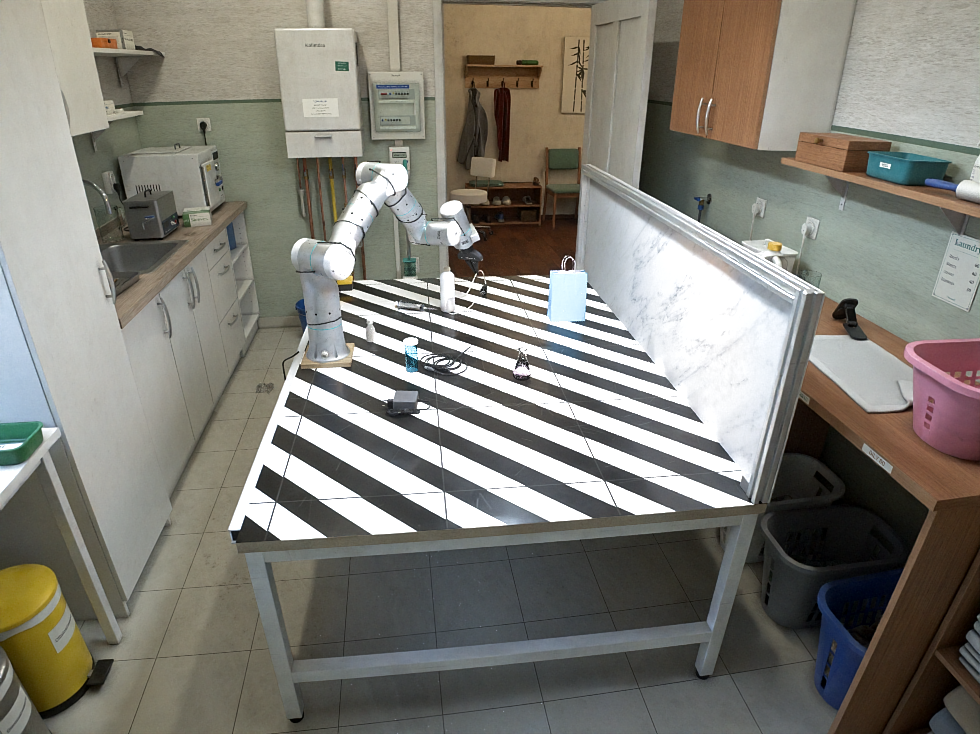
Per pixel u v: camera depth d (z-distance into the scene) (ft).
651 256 7.282
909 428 4.800
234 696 5.796
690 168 11.308
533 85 22.118
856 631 5.930
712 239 5.462
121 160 10.732
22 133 5.027
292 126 11.379
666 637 5.643
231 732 5.461
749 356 5.173
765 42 7.012
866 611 5.958
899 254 6.541
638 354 7.573
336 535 4.599
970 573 4.359
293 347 13.186
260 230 13.180
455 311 8.838
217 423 10.347
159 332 8.142
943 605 4.549
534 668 6.153
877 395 5.272
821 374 5.666
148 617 6.623
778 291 4.474
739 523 5.084
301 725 5.550
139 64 11.407
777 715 5.654
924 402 4.526
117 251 9.657
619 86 11.080
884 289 6.798
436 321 8.487
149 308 7.850
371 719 5.625
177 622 6.577
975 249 5.579
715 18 8.075
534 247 20.664
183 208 11.273
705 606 6.882
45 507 5.842
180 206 11.249
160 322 8.194
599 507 4.927
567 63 21.911
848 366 5.797
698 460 5.527
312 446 5.677
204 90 11.796
